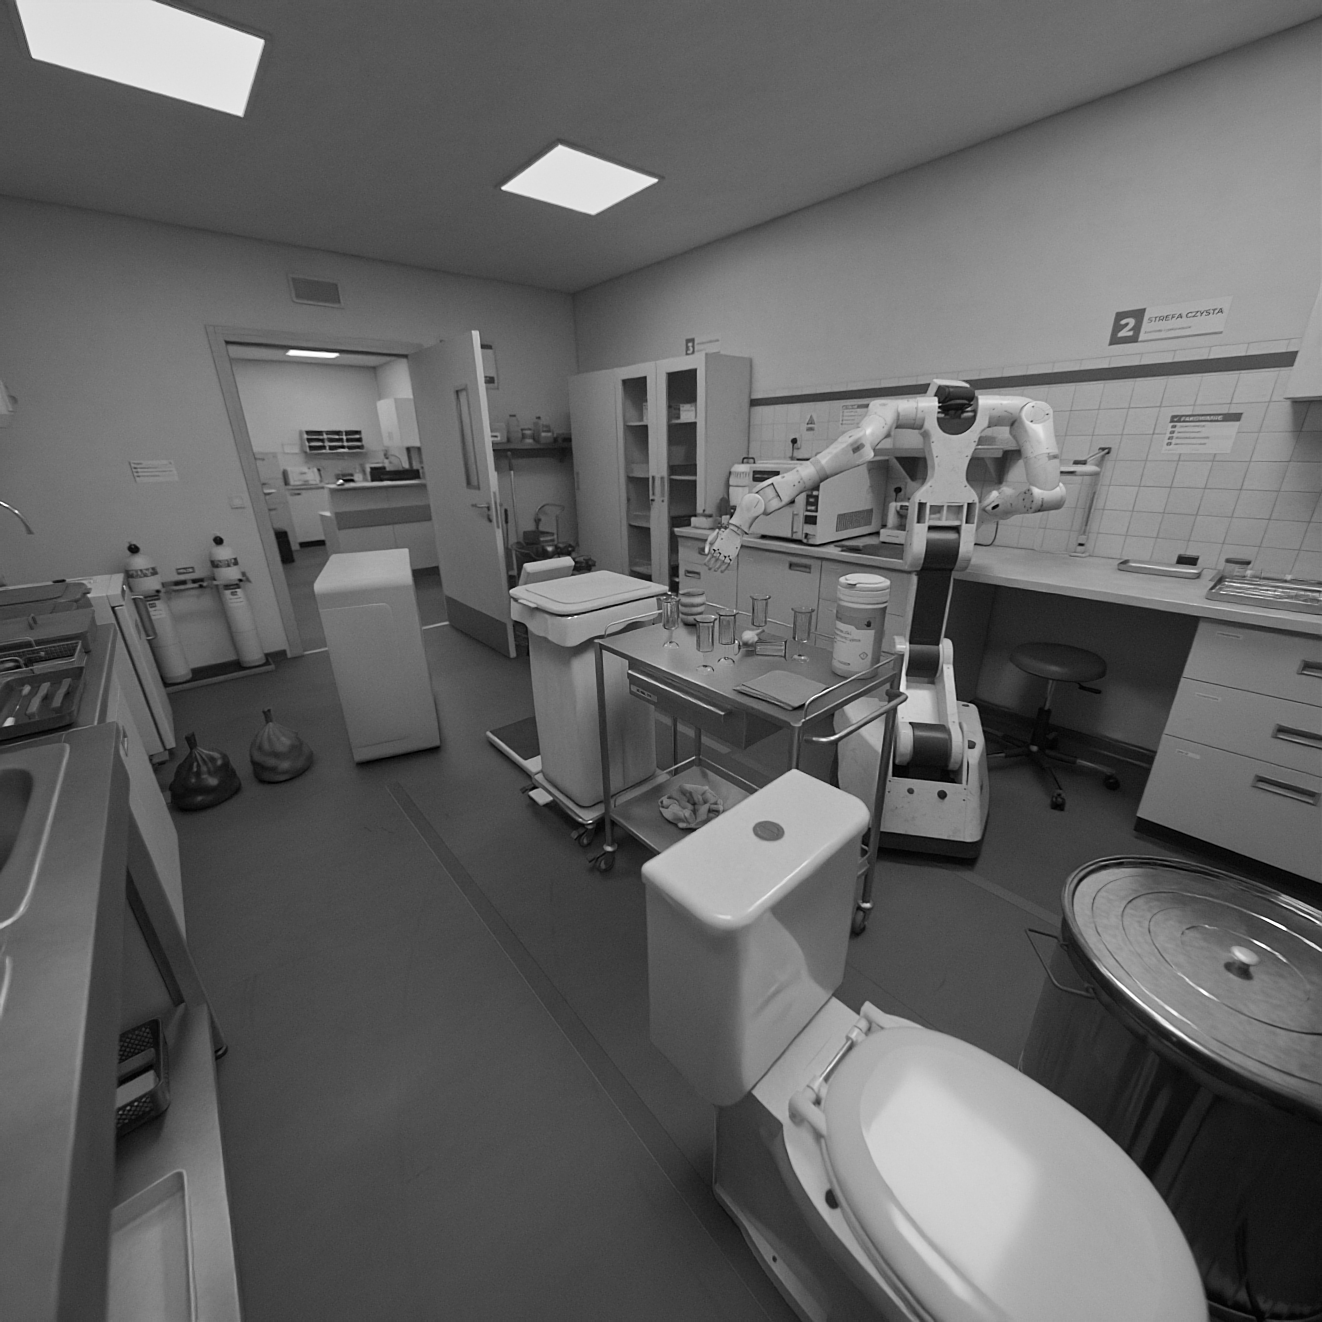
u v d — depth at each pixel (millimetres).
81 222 2932
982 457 2715
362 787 2485
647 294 4117
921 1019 1449
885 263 2843
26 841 783
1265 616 1656
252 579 3792
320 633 4566
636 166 2589
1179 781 1926
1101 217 2207
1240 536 2123
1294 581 2002
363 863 2030
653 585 2066
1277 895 1118
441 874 1971
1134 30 1776
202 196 2809
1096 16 1714
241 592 3642
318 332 3692
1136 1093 944
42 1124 454
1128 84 2051
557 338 4760
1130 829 2128
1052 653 2324
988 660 2898
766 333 3451
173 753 2795
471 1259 1037
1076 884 1158
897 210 2744
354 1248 1054
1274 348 1952
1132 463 2306
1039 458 1757
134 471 3291
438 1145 1207
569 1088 1309
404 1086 1320
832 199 2963
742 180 2749
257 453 8158
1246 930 1051
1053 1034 1117
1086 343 2331
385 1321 966
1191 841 1998
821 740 1184
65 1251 387
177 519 3468
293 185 2711
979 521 2218
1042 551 2582
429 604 5343
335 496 5710
